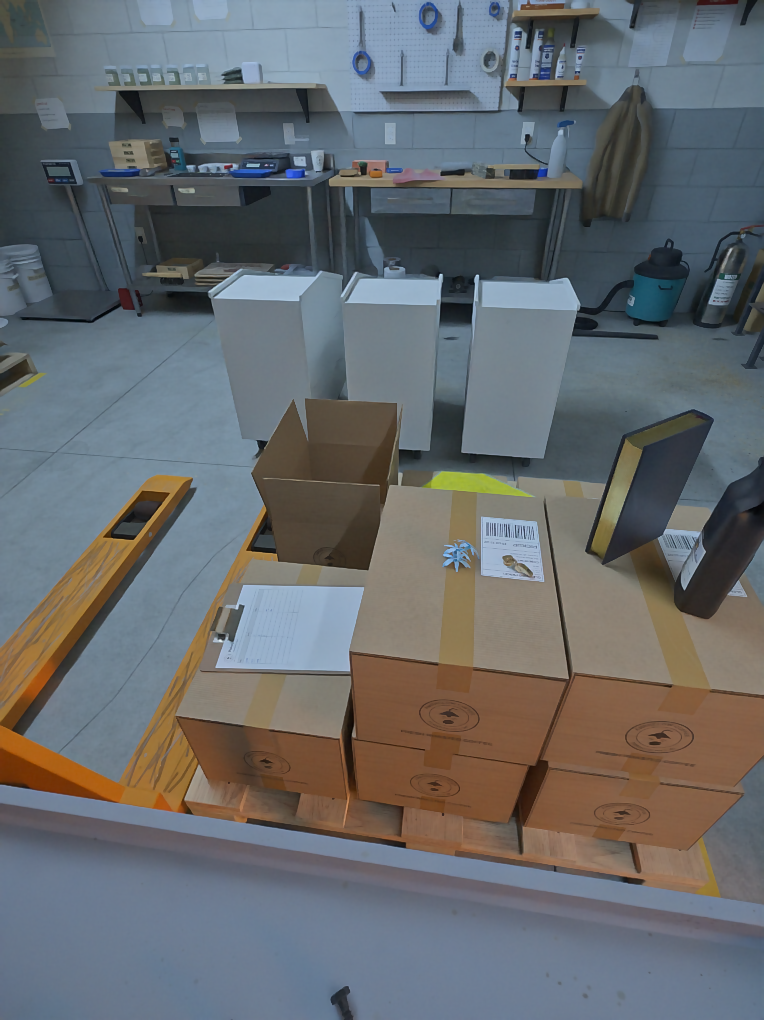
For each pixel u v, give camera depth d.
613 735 0.774
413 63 3.138
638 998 0.314
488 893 0.353
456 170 3.167
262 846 0.360
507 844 0.994
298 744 0.916
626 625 0.755
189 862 0.372
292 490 1.267
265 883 0.362
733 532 0.664
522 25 2.985
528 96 3.178
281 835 0.363
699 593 0.739
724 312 3.501
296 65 3.241
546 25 2.971
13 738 0.918
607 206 3.381
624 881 1.046
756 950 0.331
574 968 0.325
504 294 1.862
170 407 2.695
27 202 3.986
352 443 1.649
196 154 3.604
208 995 0.316
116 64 3.366
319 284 2.050
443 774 0.915
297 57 3.216
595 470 2.206
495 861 1.075
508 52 3.065
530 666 0.702
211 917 0.347
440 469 2.221
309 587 1.151
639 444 0.728
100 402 2.746
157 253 4.018
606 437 2.421
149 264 4.154
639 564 0.853
